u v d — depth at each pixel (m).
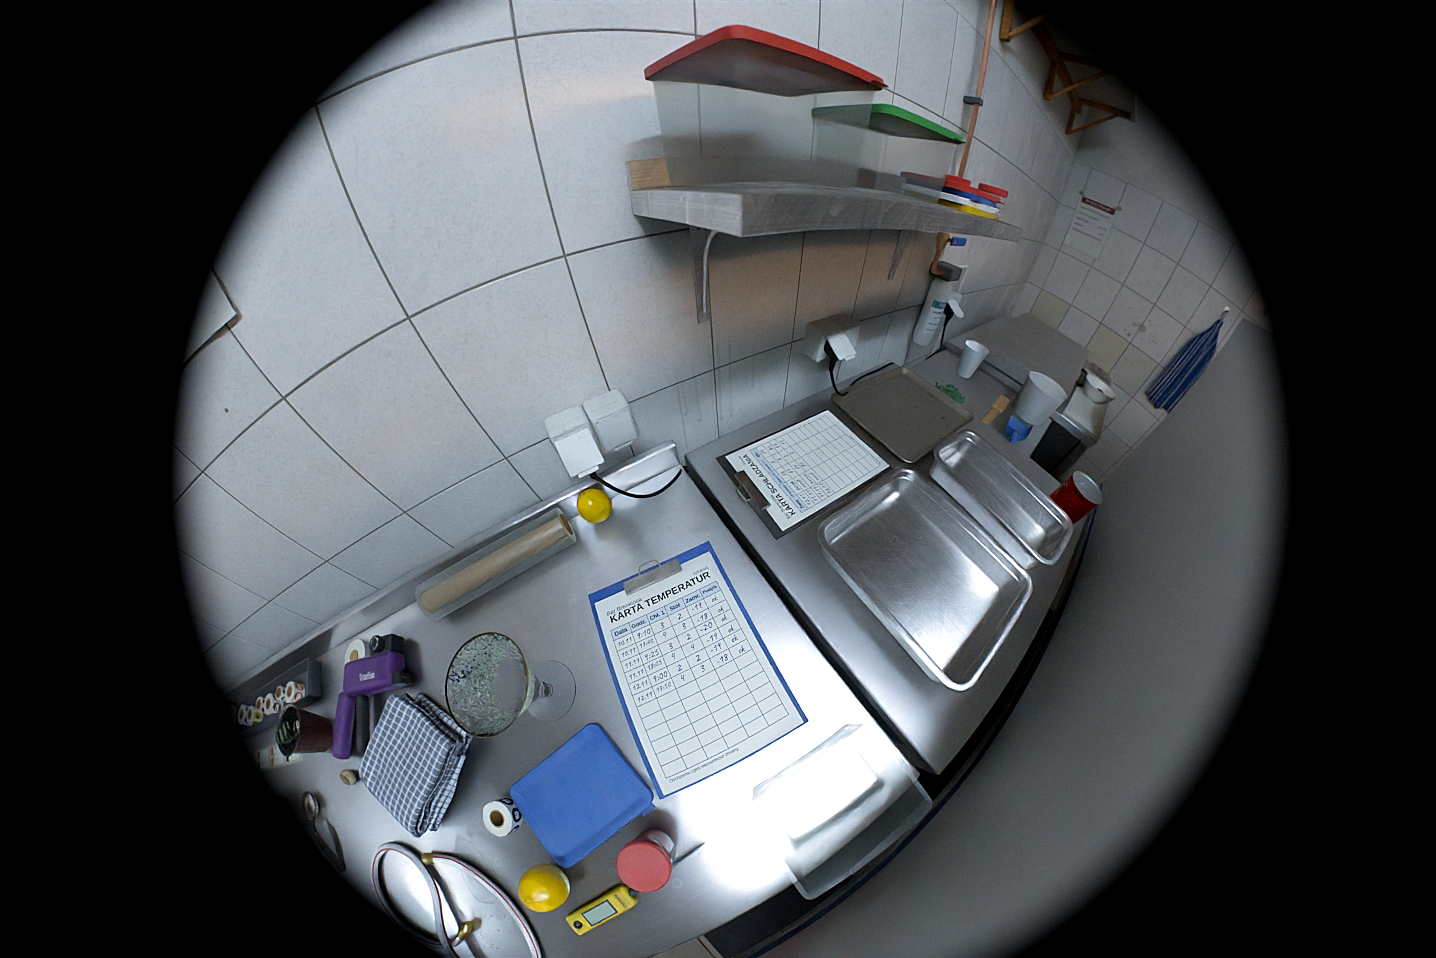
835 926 0.181
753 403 0.708
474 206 0.216
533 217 0.260
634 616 0.449
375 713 0.296
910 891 0.181
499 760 0.301
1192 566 0.193
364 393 0.249
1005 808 0.208
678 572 0.492
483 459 0.413
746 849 0.254
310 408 0.206
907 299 0.772
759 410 0.739
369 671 0.310
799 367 0.714
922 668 0.382
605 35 0.150
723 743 0.340
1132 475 0.503
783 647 0.423
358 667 0.308
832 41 0.226
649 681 0.390
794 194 0.188
